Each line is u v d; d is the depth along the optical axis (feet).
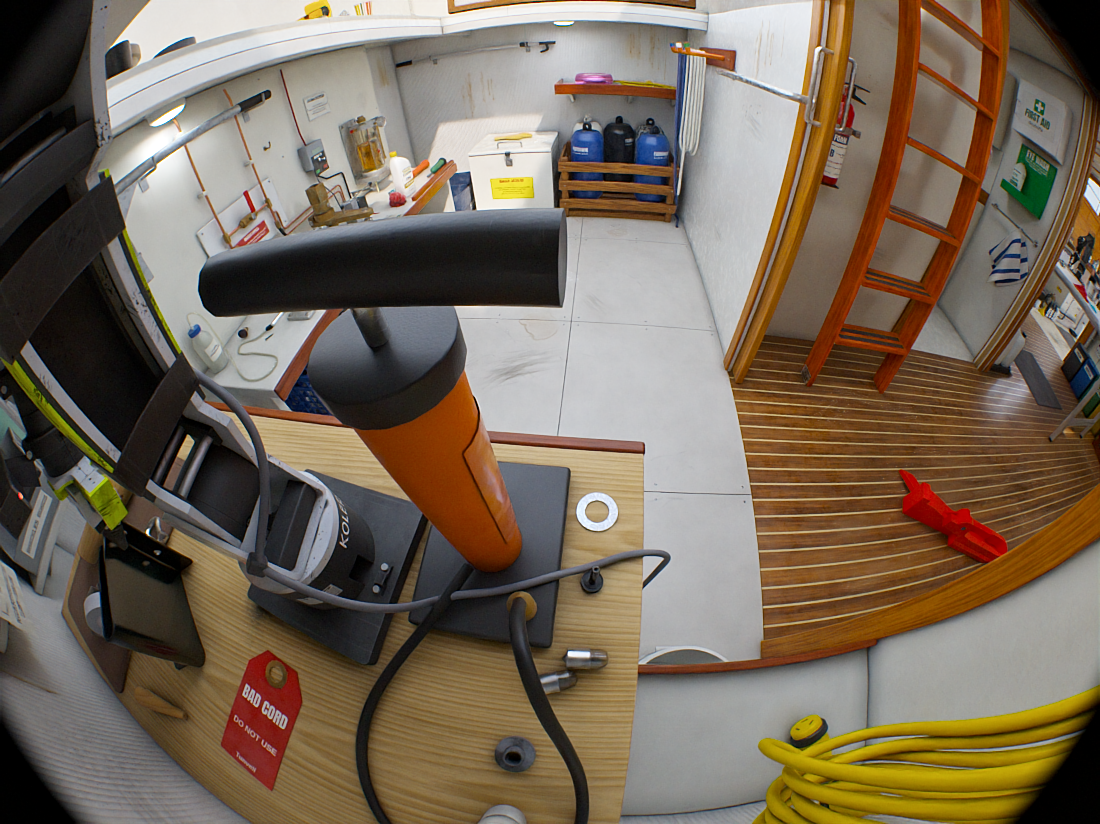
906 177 2.574
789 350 4.696
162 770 0.316
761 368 4.514
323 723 0.641
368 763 0.586
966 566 2.402
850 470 3.491
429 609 0.821
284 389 2.850
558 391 4.457
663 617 2.849
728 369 4.496
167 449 0.478
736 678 1.406
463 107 6.782
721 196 4.550
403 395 0.334
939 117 1.810
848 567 2.834
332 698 0.690
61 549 1.230
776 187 2.895
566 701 0.709
